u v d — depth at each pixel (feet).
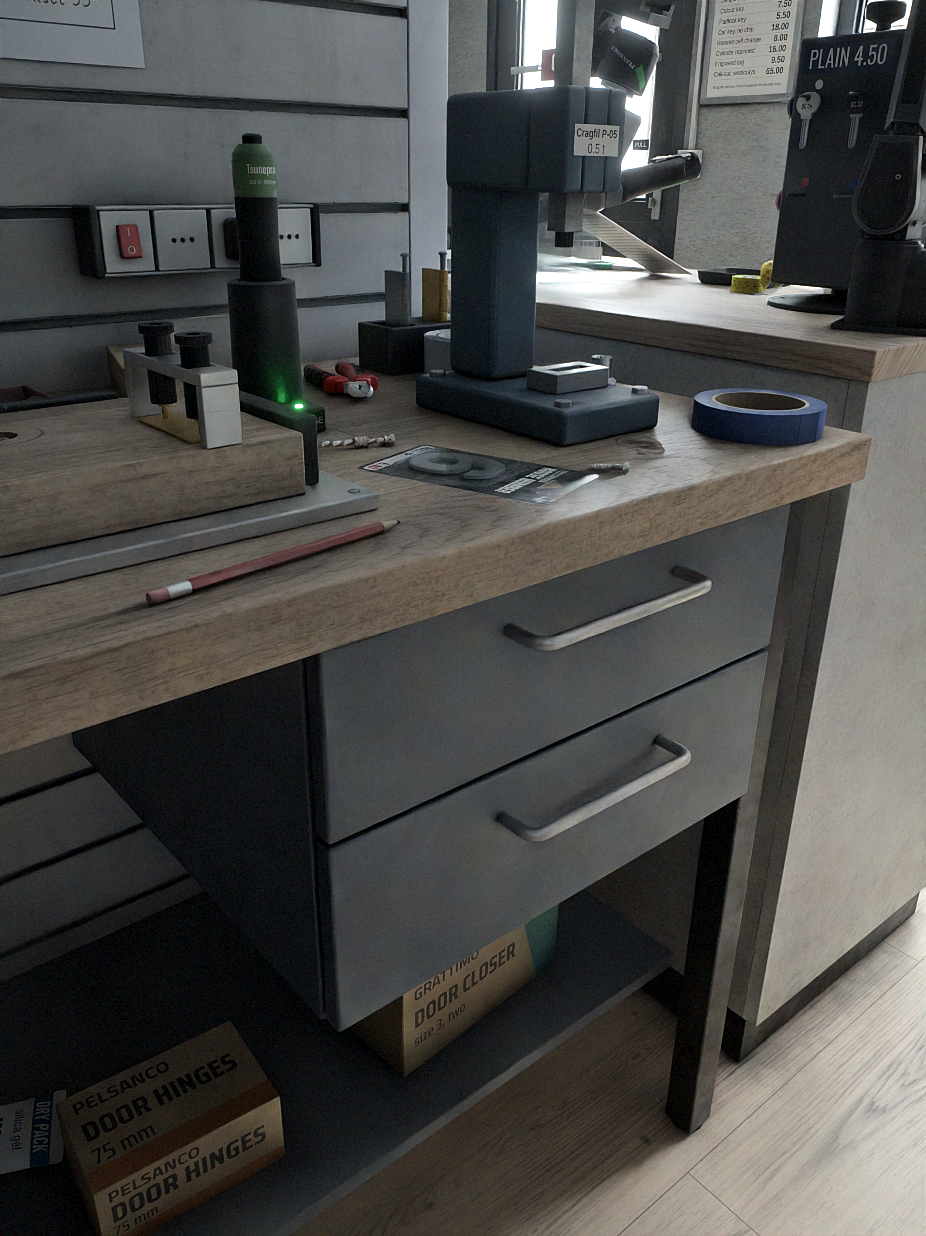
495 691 2.298
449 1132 3.975
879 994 4.675
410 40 3.679
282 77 3.418
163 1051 3.478
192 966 3.851
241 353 2.749
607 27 3.696
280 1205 2.965
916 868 4.780
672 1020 4.517
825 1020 4.527
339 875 2.162
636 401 2.791
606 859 2.838
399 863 2.275
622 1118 4.044
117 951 3.920
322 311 3.806
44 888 3.834
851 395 3.108
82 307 3.240
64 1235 2.873
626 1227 3.624
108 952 3.914
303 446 2.141
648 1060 4.311
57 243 3.130
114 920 4.090
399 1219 3.642
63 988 3.739
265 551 1.915
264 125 3.431
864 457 2.849
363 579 1.814
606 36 3.659
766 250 10.344
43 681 1.484
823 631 3.400
